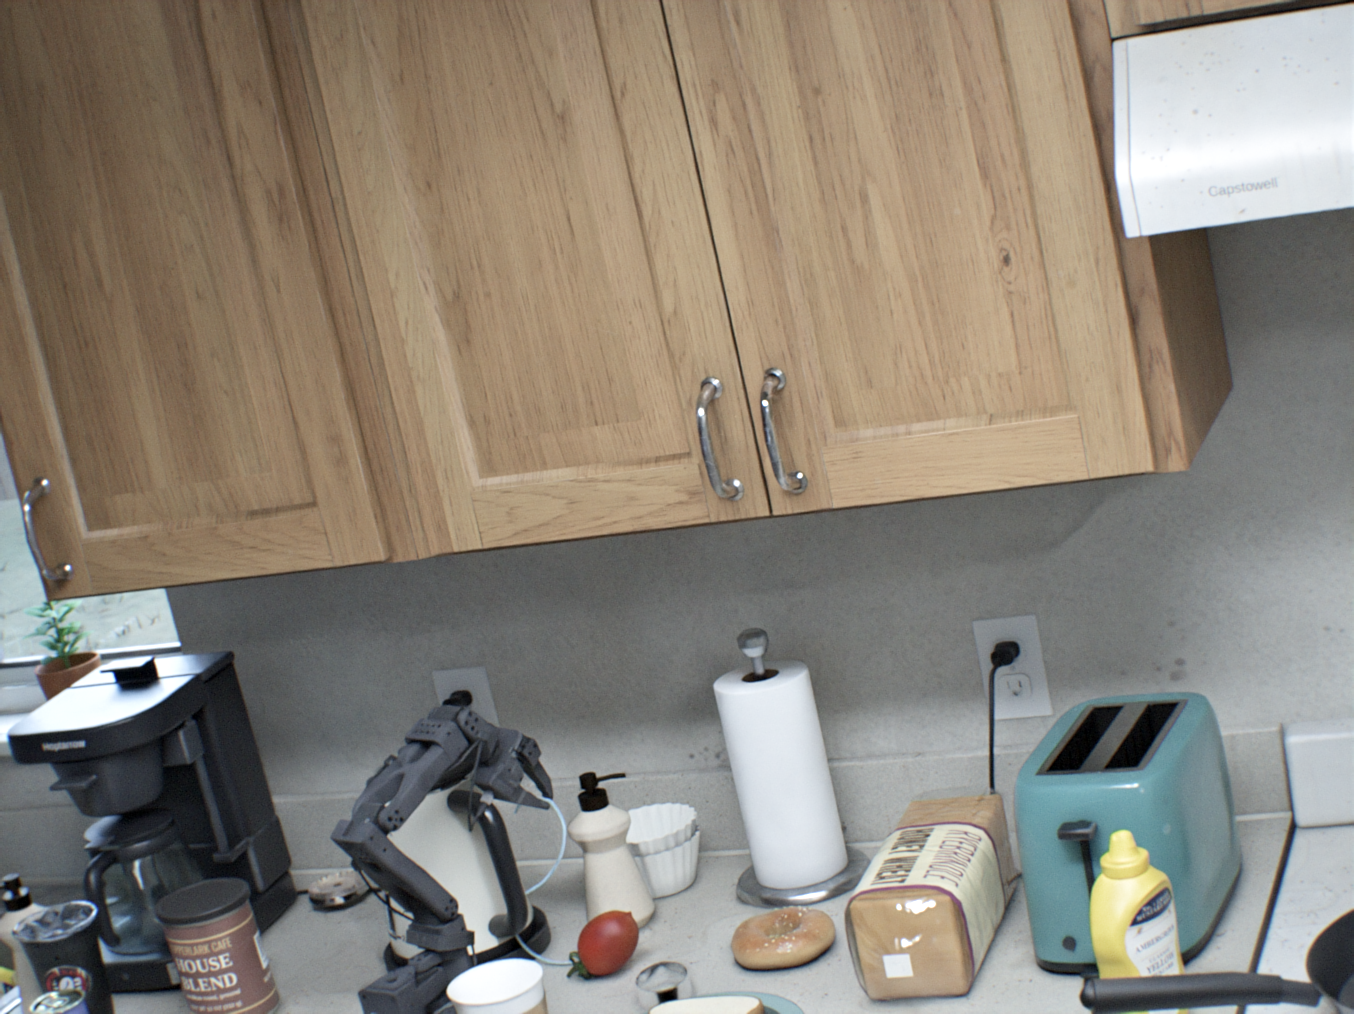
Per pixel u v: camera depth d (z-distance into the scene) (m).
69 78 2.200
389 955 2.410
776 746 2.344
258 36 2.111
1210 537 2.270
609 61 1.995
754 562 2.460
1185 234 2.063
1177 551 2.287
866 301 1.976
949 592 2.390
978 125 1.897
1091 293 1.901
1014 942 2.161
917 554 2.390
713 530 2.466
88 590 2.373
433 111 2.070
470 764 2.355
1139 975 1.869
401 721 2.684
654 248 2.031
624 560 2.515
